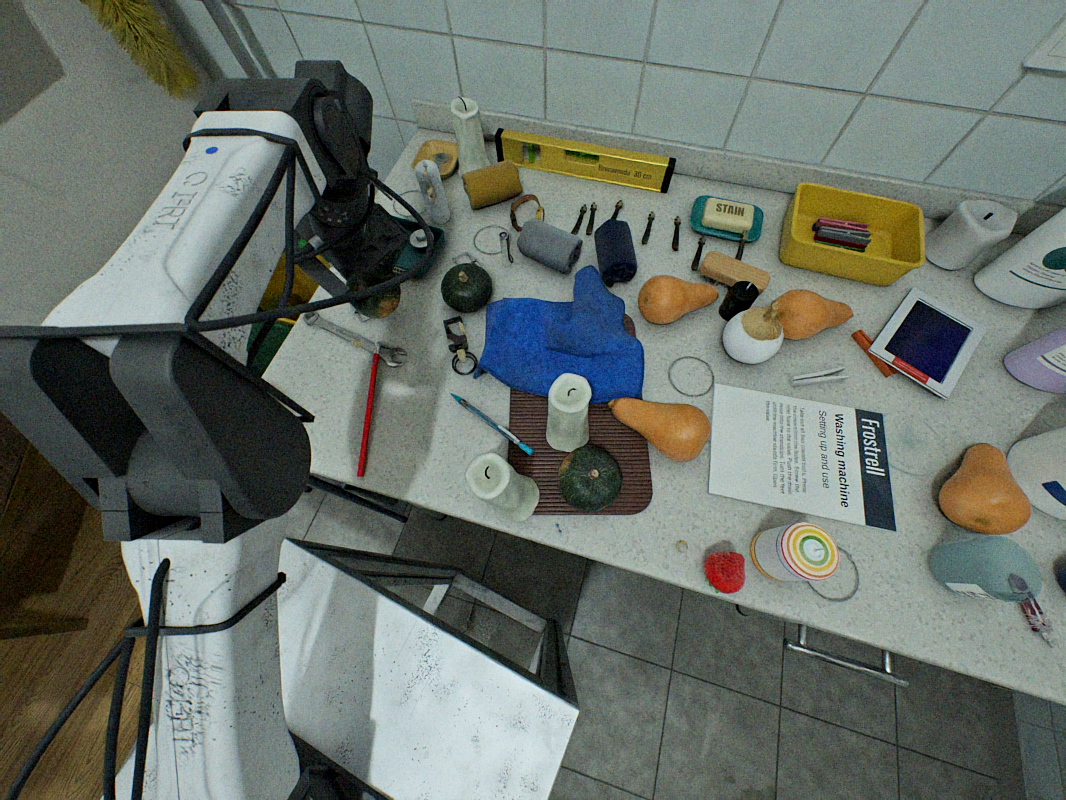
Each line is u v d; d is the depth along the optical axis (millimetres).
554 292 623
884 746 1105
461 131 646
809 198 643
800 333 539
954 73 515
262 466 230
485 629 1236
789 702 1149
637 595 1265
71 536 1371
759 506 490
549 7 573
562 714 393
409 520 1369
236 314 235
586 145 680
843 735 1117
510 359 556
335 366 579
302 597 439
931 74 522
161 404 183
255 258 253
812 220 665
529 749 383
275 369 579
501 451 524
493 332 542
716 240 657
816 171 651
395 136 831
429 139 771
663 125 667
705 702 1153
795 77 564
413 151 758
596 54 606
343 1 640
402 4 620
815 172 653
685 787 1080
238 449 213
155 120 762
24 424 192
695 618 1236
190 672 230
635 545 476
